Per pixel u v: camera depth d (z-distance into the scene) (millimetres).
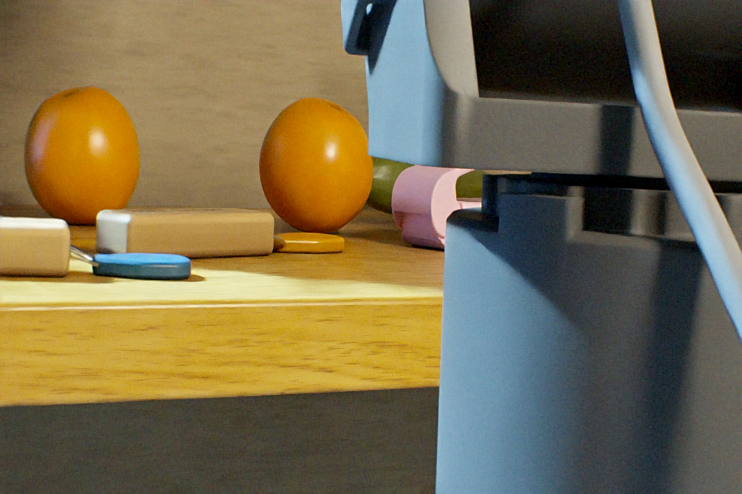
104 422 983
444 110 191
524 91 225
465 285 207
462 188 946
